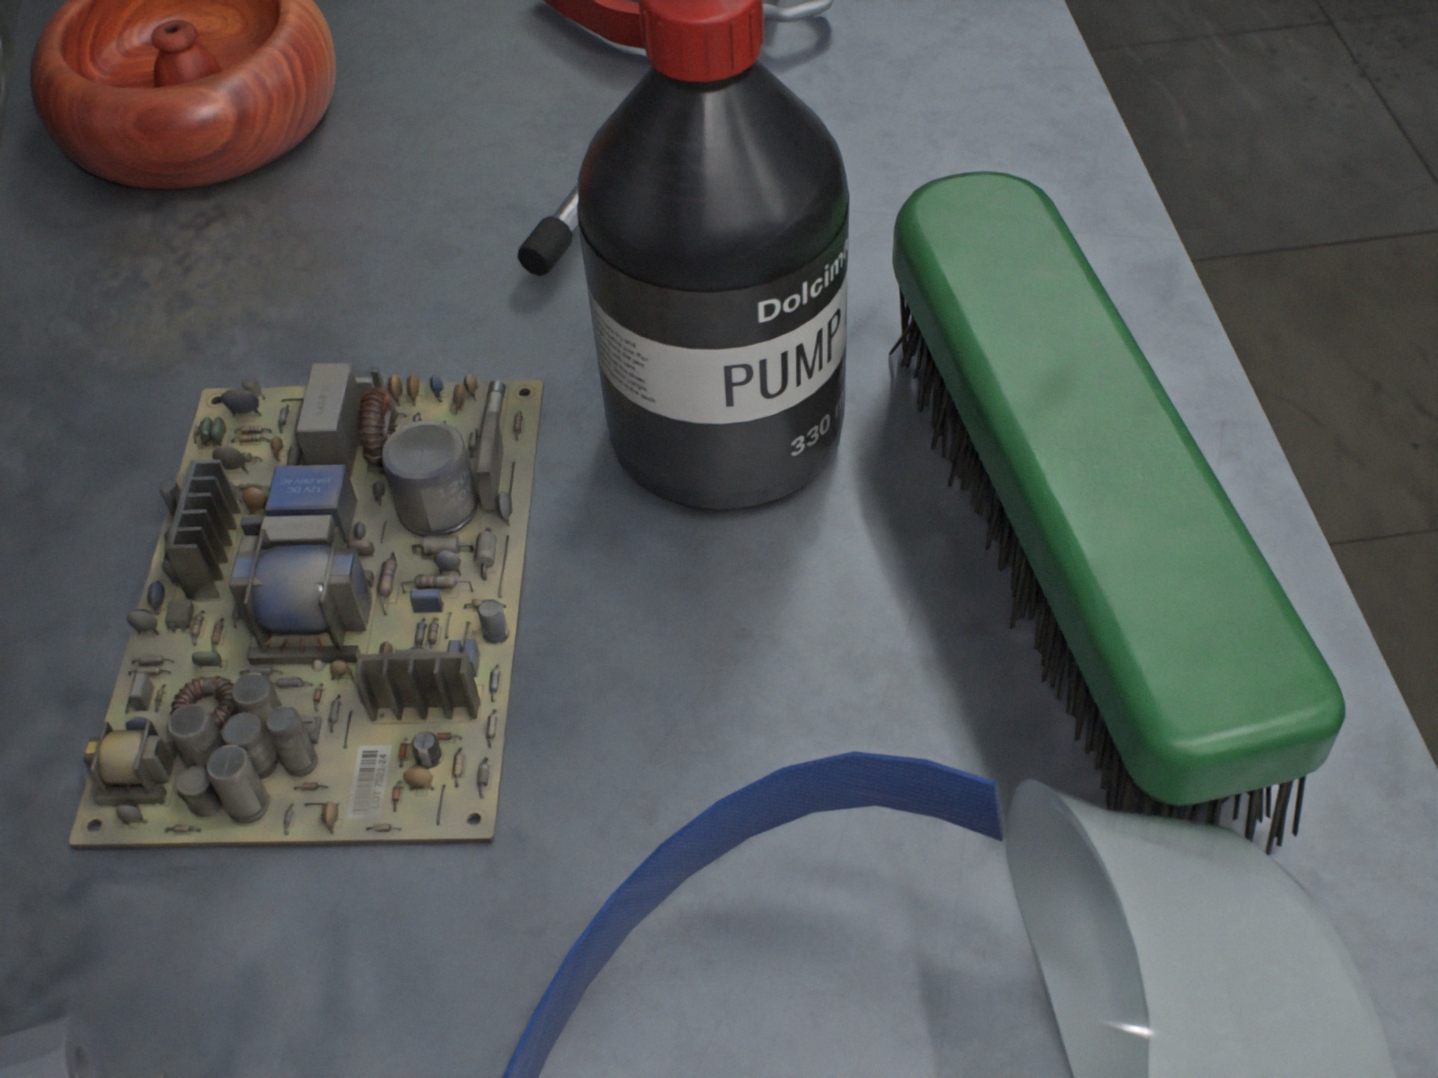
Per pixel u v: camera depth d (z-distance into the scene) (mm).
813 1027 348
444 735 394
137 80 560
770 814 358
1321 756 335
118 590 433
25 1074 314
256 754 381
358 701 403
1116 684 339
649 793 386
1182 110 1935
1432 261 1748
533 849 378
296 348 490
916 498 442
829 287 395
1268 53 2001
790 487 437
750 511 441
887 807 356
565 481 451
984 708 398
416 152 550
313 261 516
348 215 530
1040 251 420
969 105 553
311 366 454
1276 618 342
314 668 409
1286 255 1763
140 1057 350
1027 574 397
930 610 417
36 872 380
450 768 390
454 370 481
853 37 582
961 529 434
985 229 426
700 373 397
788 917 364
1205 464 372
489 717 396
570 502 446
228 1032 352
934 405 450
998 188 437
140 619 413
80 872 379
